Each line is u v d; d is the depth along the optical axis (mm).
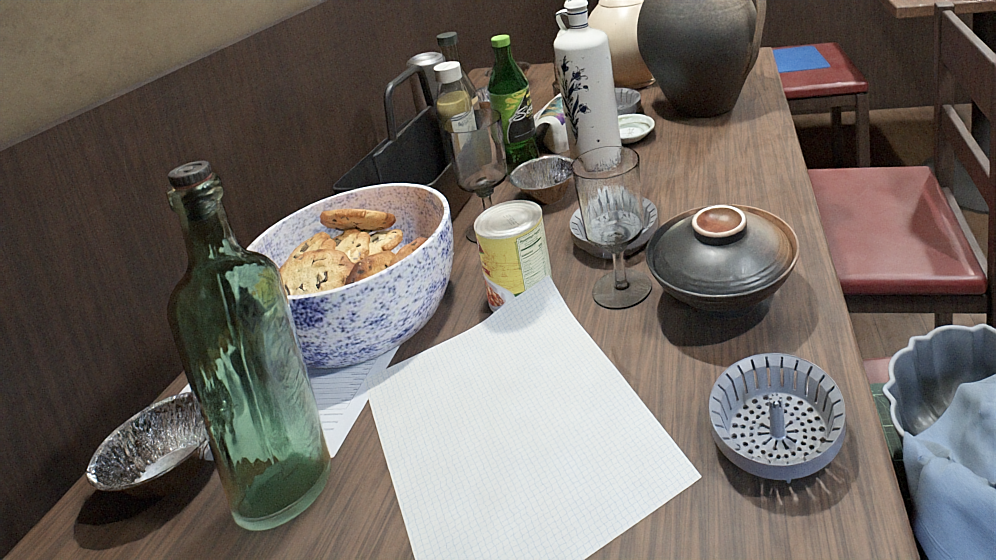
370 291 679
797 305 733
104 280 687
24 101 638
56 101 669
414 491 563
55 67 670
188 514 563
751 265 690
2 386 585
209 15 877
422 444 607
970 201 2174
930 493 708
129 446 606
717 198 959
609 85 1049
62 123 657
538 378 668
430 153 1048
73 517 571
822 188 1470
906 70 2887
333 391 678
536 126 1134
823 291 751
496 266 745
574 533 516
